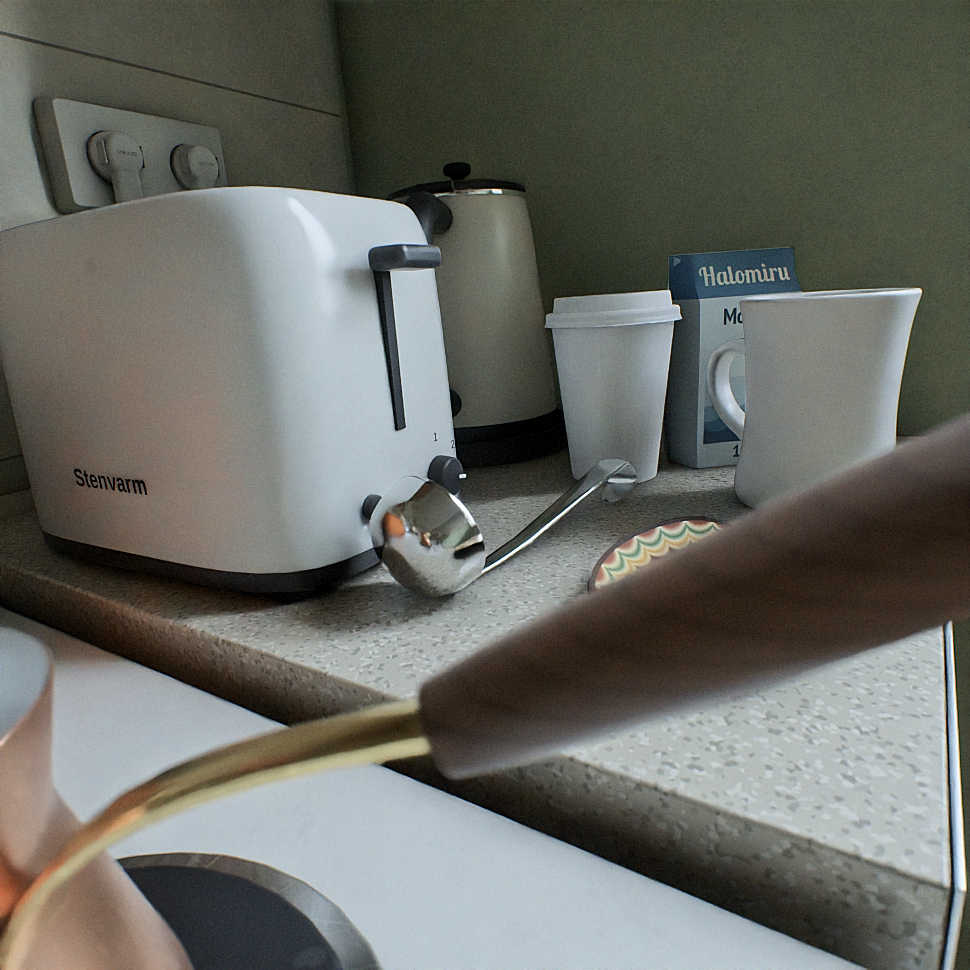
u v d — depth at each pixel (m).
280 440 0.295
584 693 0.072
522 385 0.544
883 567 0.065
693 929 0.163
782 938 0.159
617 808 0.194
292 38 0.693
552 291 0.695
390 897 0.178
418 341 0.358
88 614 0.354
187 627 0.302
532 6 0.629
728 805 0.176
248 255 0.277
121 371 0.315
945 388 0.534
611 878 0.178
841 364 0.341
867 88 0.511
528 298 0.545
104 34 0.540
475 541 0.287
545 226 0.680
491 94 0.674
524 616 0.287
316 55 0.721
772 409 0.368
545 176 0.666
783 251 0.480
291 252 0.285
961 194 0.497
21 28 0.492
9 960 0.089
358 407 0.319
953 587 0.065
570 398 0.458
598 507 0.422
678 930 0.163
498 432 0.541
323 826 0.203
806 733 0.202
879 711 0.209
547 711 0.073
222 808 0.214
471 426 0.538
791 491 0.366
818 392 0.349
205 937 0.161
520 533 0.361
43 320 0.337
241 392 0.289
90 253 0.307
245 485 0.300
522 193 0.540
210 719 0.262
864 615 0.066
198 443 0.302
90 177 0.522
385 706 0.086
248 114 0.658
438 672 0.082
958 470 0.066
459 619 0.289
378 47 0.730
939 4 0.476
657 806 0.186
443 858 0.189
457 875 0.183
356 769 0.227
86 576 0.370
